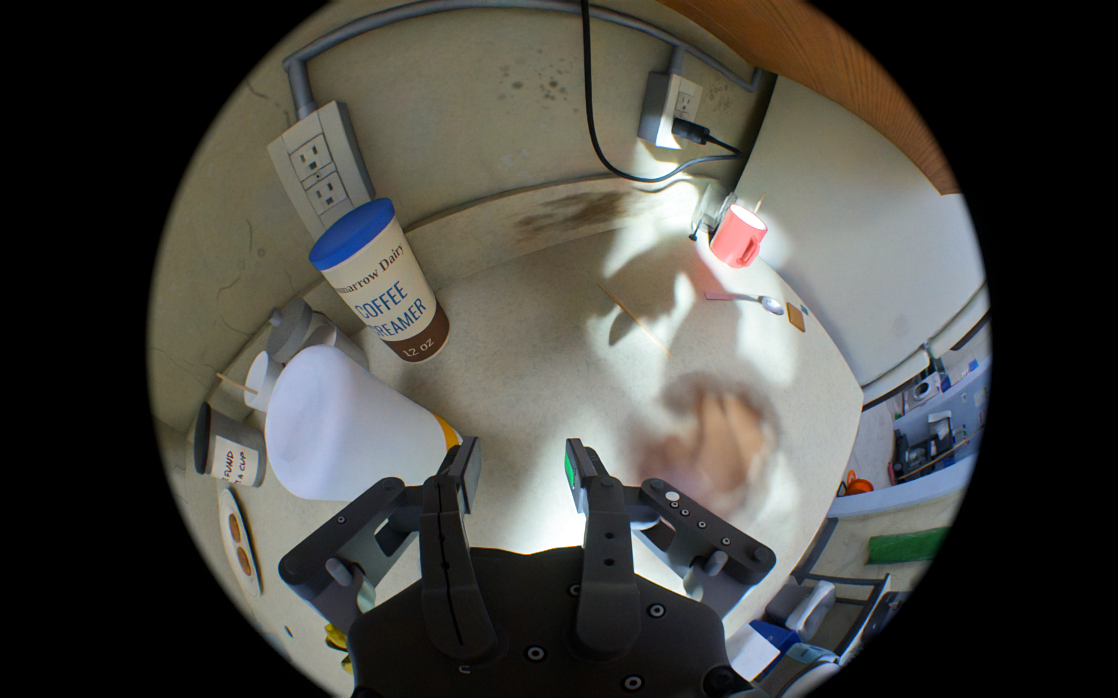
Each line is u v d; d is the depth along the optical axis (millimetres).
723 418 220
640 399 230
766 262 409
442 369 235
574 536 163
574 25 85
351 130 87
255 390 118
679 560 53
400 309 168
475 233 258
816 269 298
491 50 92
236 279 74
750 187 347
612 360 251
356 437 59
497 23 64
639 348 260
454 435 160
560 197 277
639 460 199
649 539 68
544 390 231
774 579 112
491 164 211
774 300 326
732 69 145
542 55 115
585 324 272
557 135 214
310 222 106
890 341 165
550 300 288
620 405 226
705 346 266
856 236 182
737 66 136
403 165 156
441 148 165
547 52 112
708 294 310
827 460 181
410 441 96
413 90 96
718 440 208
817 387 241
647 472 193
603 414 221
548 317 275
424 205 207
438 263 260
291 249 125
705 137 191
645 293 303
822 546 545
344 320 223
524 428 211
